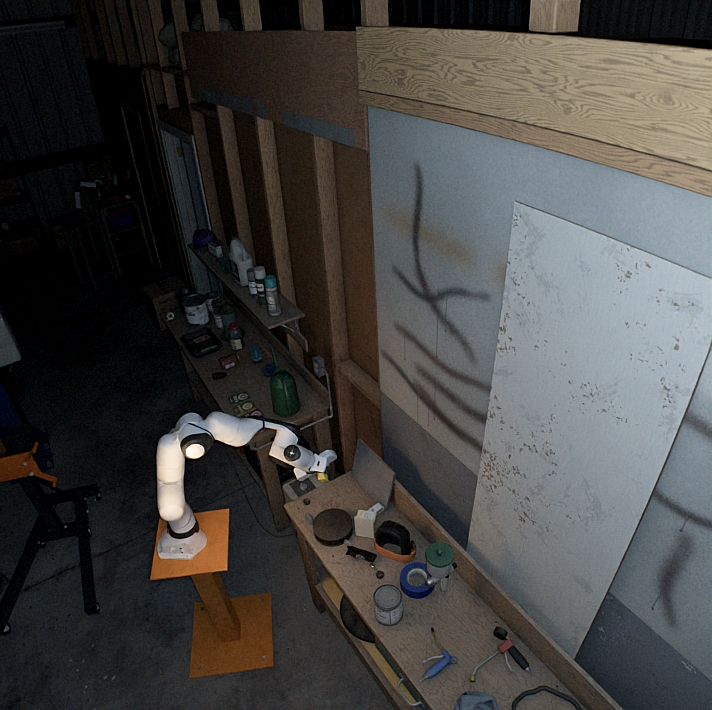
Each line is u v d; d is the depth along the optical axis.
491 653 1.862
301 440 3.664
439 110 1.457
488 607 2.017
